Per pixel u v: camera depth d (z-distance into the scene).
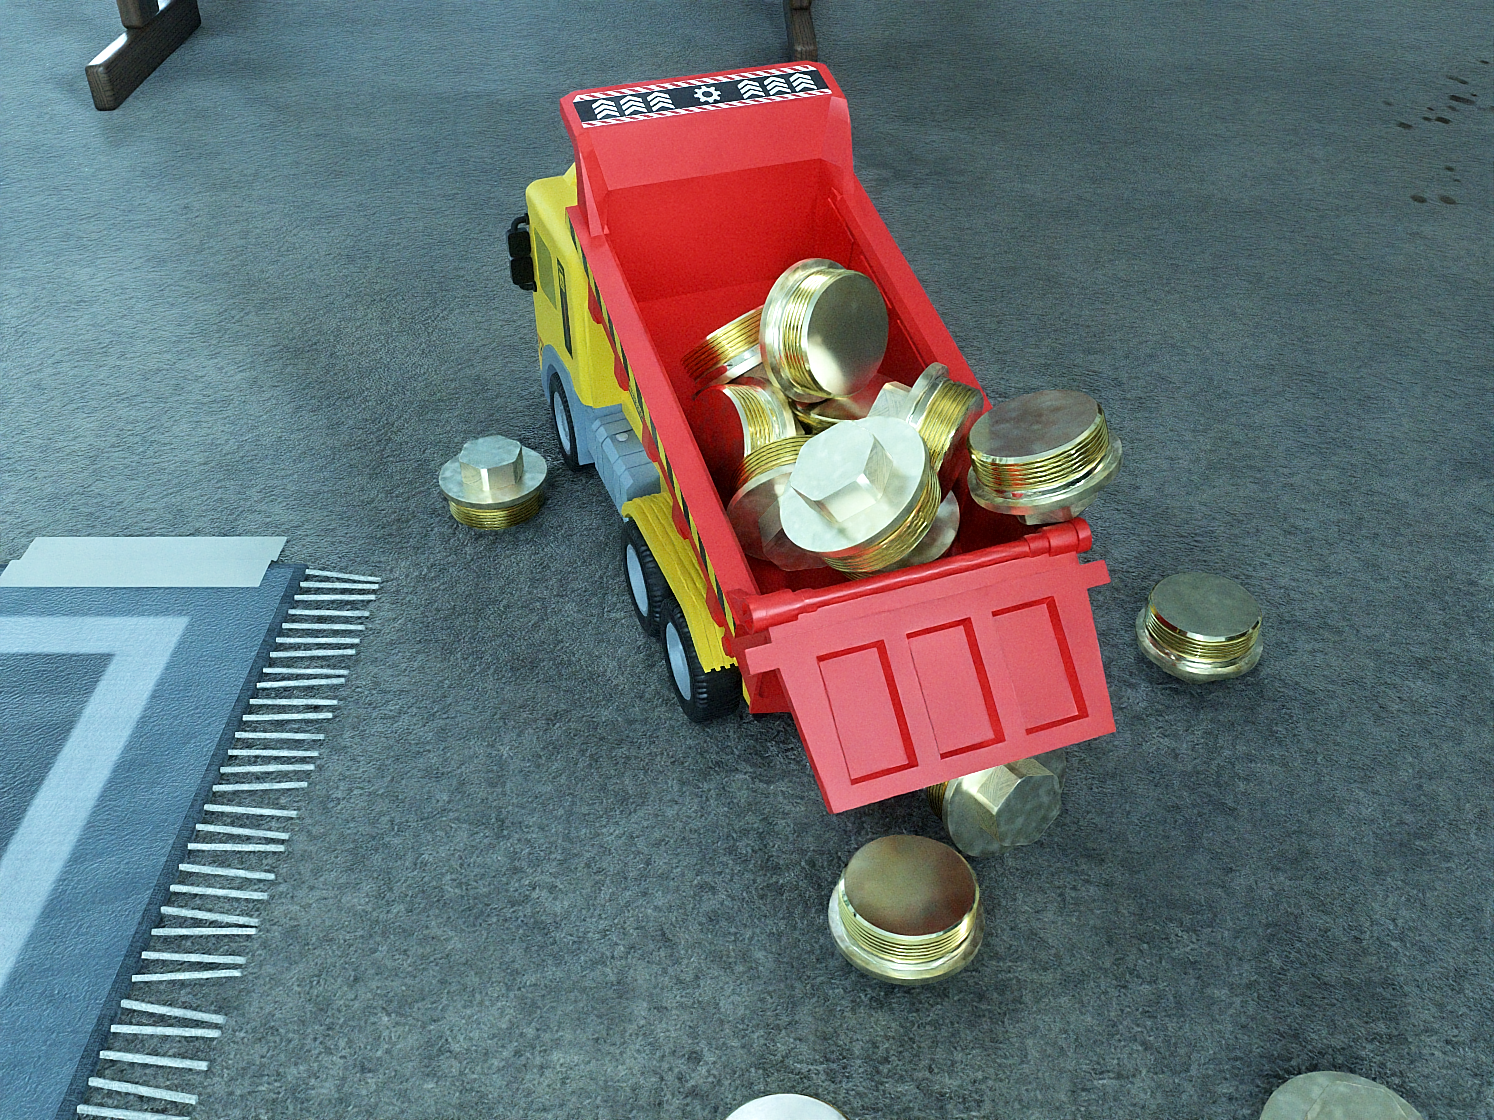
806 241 0.679
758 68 0.639
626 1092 0.491
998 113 1.273
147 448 0.835
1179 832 0.584
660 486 0.690
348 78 1.379
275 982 0.529
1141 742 0.627
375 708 0.651
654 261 0.655
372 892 0.564
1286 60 1.393
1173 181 1.142
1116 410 0.855
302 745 0.632
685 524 0.591
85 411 0.871
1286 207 1.099
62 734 0.630
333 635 0.693
